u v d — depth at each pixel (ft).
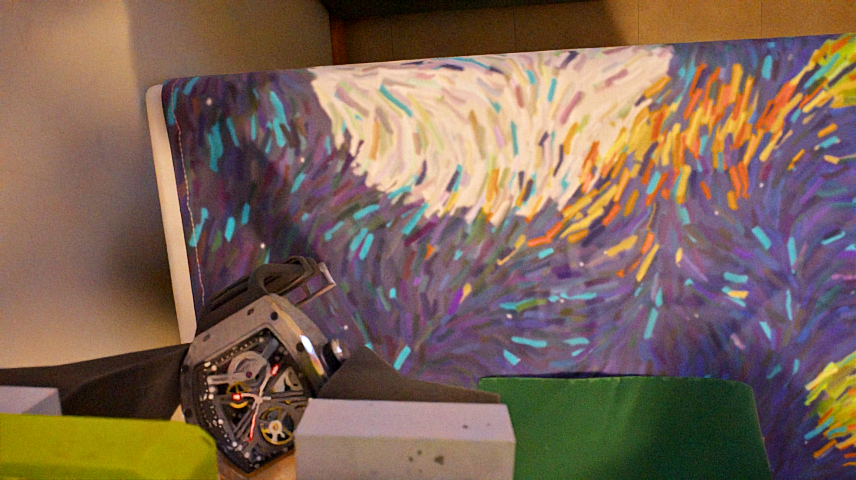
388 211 0.831
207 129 0.813
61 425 0.197
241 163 0.825
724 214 0.819
